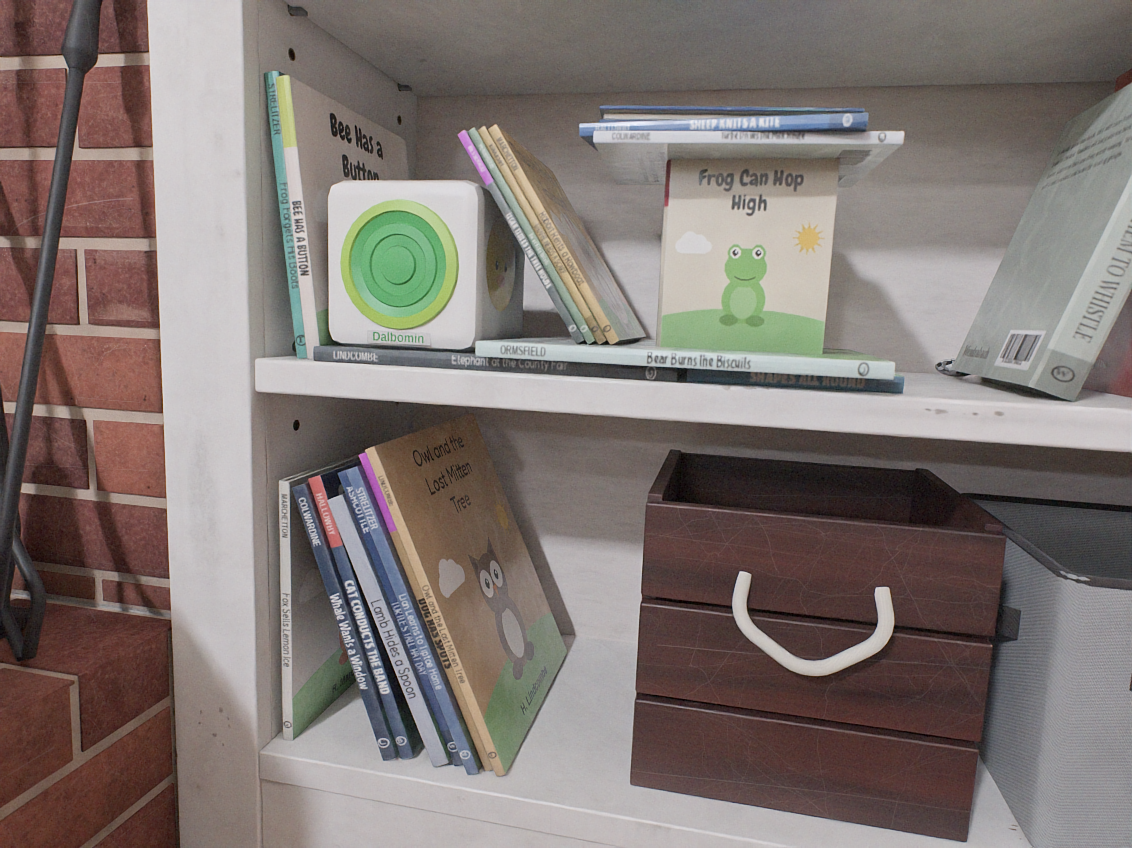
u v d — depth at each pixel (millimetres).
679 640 541
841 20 544
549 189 596
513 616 686
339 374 535
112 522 616
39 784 492
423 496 603
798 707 529
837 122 441
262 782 599
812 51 608
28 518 634
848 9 525
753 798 546
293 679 602
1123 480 694
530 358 492
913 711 512
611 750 613
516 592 712
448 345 538
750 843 514
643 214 756
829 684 522
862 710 520
